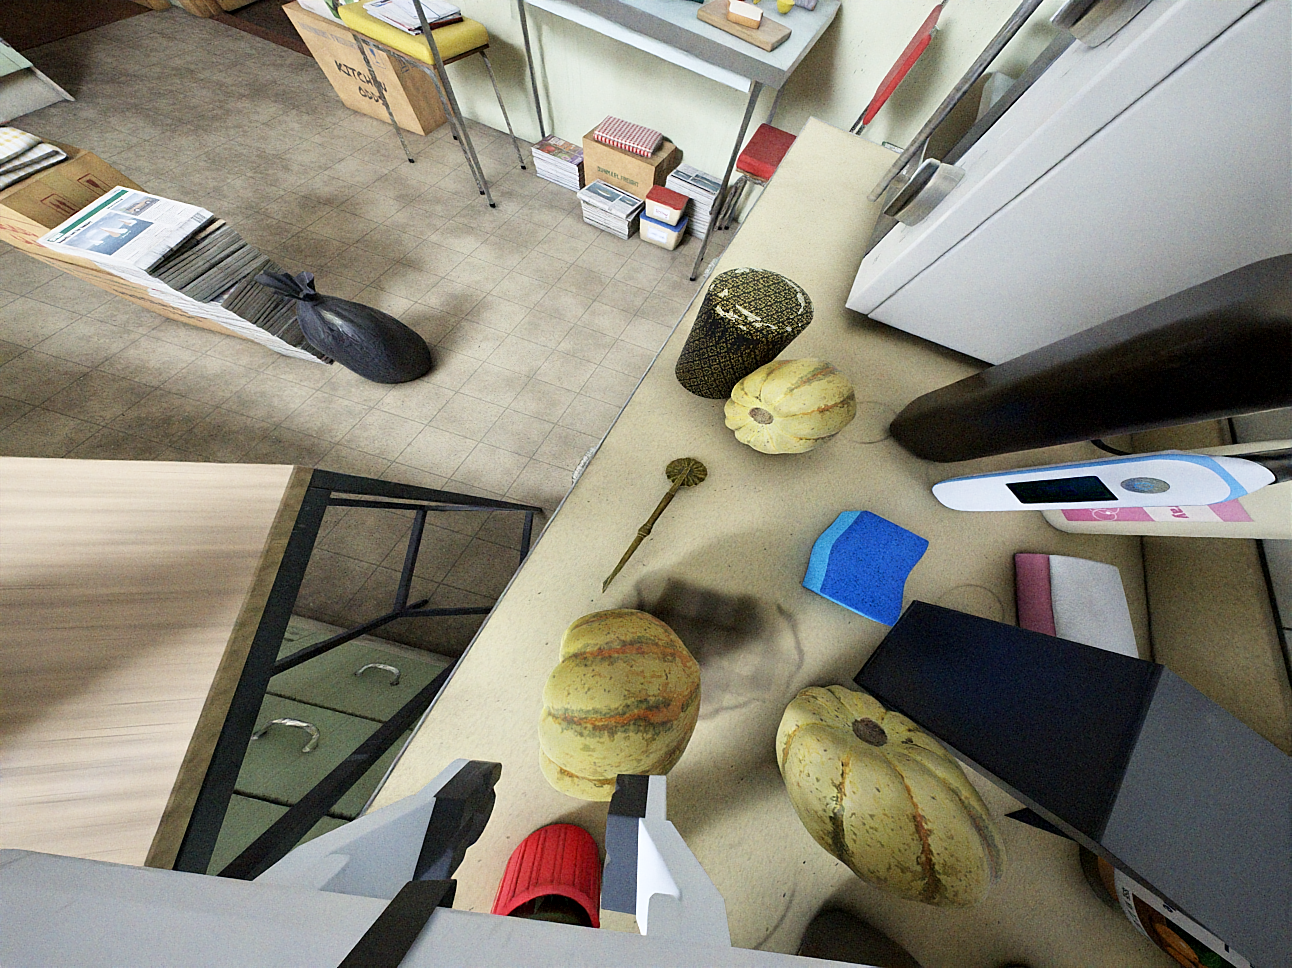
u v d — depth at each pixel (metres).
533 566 0.200
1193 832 0.110
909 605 0.233
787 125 1.264
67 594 0.189
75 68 1.299
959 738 0.149
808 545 0.234
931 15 0.840
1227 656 0.225
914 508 0.260
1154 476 0.156
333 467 0.999
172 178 1.218
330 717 0.548
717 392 0.247
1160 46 0.132
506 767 0.168
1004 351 0.292
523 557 0.890
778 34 0.777
